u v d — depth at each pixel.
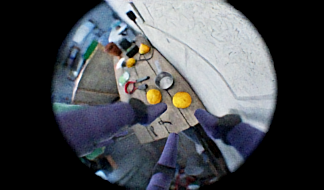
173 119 0.271
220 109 0.122
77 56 1.367
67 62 1.145
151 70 0.357
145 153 0.997
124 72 0.432
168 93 0.304
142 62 0.394
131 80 0.391
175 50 0.158
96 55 0.500
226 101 0.086
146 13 0.097
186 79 0.278
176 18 0.058
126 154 1.116
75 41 0.924
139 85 0.337
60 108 0.104
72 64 1.393
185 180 0.566
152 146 0.994
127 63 0.391
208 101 0.178
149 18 0.111
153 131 0.285
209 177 0.445
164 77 0.322
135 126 0.320
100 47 0.438
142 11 0.098
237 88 0.052
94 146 0.063
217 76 0.079
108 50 0.406
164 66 0.338
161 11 0.062
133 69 0.406
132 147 1.112
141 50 0.369
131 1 0.074
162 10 0.059
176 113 0.273
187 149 0.813
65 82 1.070
